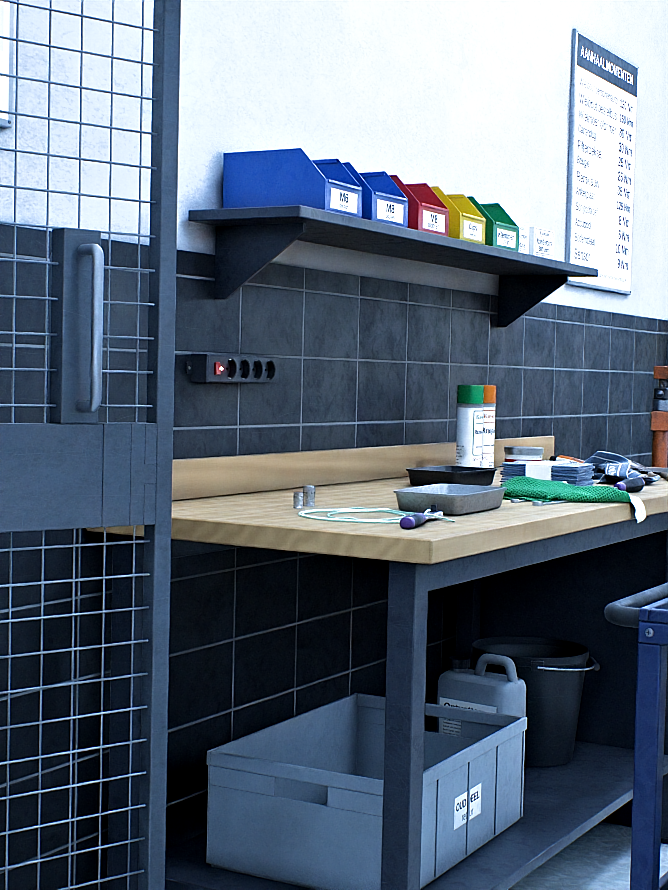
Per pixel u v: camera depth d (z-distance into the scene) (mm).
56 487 2032
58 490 2034
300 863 2606
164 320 2131
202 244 2898
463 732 3094
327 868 2579
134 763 2626
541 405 4441
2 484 1979
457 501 2632
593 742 3781
